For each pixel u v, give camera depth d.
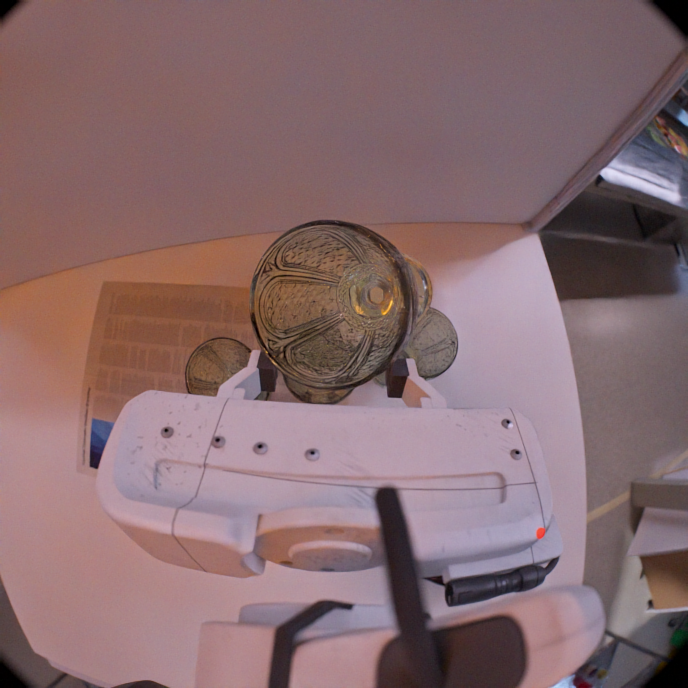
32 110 0.208
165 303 0.559
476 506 0.121
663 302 1.663
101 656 0.370
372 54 0.269
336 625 0.073
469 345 0.580
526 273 0.625
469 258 0.620
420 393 0.182
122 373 0.525
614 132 0.342
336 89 0.315
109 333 0.539
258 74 0.279
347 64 0.281
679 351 1.590
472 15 0.209
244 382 0.178
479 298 0.602
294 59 0.267
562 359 0.589
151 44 0.205
